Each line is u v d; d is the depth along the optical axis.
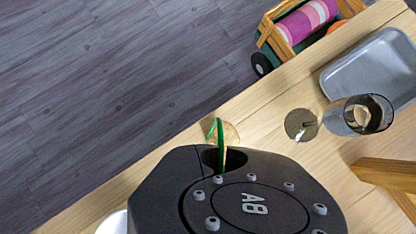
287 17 0.847
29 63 1.124
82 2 1.168
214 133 0.305
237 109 0.350
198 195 0.058
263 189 0.067
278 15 0.861
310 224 0.050
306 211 0.055
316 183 0.074
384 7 0.375
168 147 0.341
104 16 1.162
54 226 0.324
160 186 0.065
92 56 1.136
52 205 1.049
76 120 1.097
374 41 0.349
